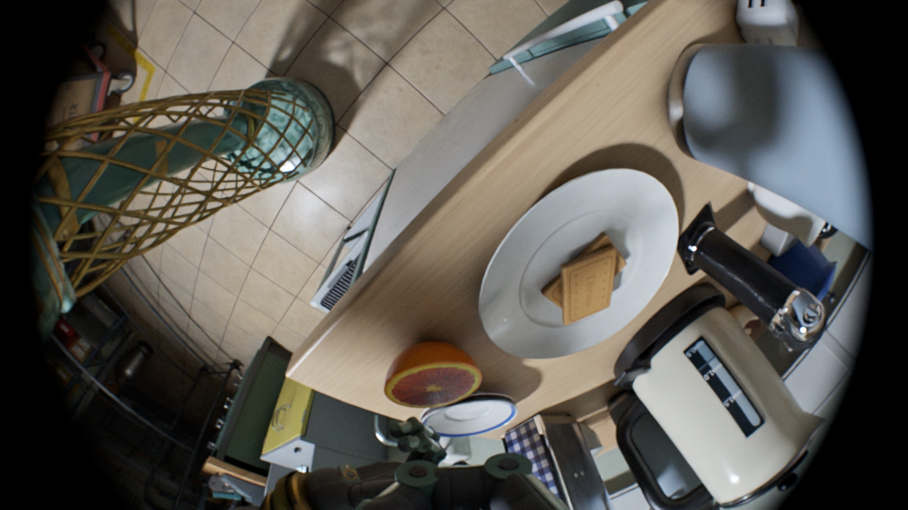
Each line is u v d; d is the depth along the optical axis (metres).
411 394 0.164
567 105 0.116
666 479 0.183
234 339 1.381
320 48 0.717
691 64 0.086
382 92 0.839
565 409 0.316
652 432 0.243
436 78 0.837
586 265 0.150
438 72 0.826
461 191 0.135
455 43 0.776
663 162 0.137
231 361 1.504
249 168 0.733
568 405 0.309
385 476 0.157
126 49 0.436
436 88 0.856
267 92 0.576
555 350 0.198
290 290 1.224
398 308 0.170
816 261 0.154
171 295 1.141
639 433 0.255
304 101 0.662
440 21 0.728
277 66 0.717
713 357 0.158
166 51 0.534
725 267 0.137
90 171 0.163
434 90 0.859
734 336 0.159
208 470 0.737
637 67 0.105
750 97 0.058
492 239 0.151
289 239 1.080
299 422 0.701
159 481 1.549
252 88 0.581
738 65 0.060
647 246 0.161
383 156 0.961
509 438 0.306
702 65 0.079
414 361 0.149
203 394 1.796
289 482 0.126
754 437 0.090
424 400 0.172
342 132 0.891
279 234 1.060
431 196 0.321
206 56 0.614
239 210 0.970
